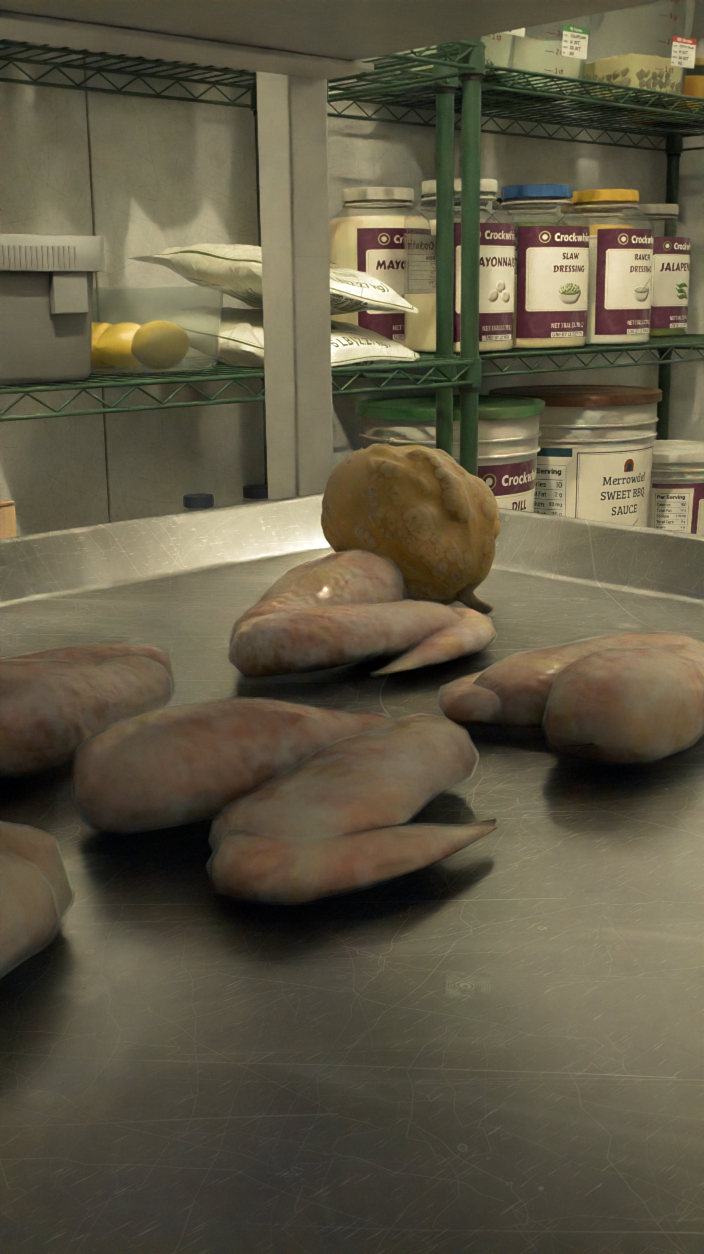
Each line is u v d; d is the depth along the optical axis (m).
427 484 0.507
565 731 0.345
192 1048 0.221
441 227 1.901
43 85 1.826
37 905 0.244
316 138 0.649
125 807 0.295
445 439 1.969
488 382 2.569
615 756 0.340
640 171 2.781
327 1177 0.188
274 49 0.583
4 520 1.495
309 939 0.258
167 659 0.406
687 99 2.267
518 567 0.600
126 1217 0.181
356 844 0.275
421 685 0.425
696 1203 0.182
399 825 0.293
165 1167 0.191
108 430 2.013
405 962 0.249
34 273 1.412
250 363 1.752
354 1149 0.195
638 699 0.338
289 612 0.434
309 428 0.676
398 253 2.101
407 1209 0.182
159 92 1.952
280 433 0.680
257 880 0.265
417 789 0.299
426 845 0.280
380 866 0.272
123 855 0.299
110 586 0.577
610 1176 0.188
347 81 2.216
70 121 1.889
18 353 1.419
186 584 0.581
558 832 0.308
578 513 2.354
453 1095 0.207
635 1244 0.174
